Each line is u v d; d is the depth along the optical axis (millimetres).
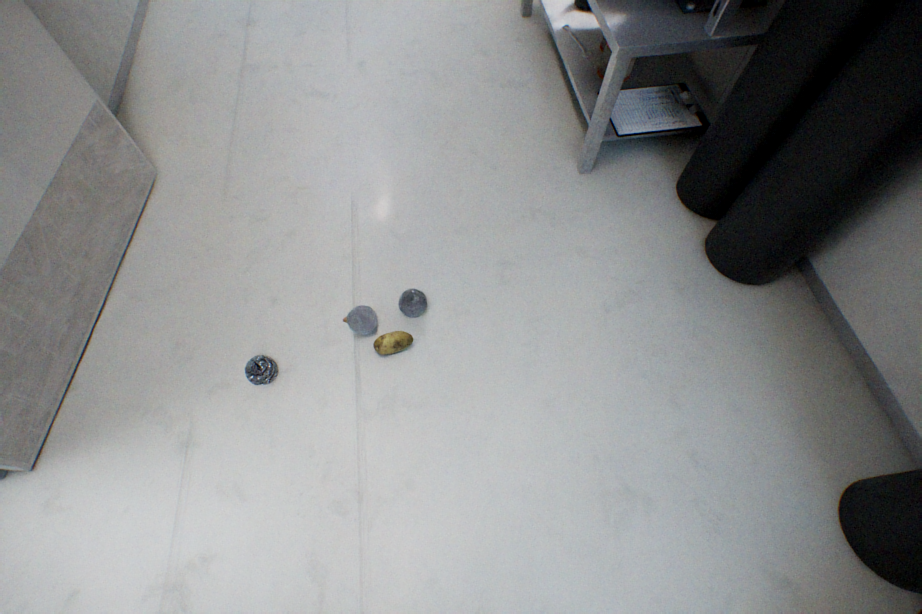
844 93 914
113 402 1207
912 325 1093
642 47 1179
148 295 1360
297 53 1902
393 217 1491
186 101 1765
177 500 1092
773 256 1224
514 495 1092
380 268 1398
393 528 1060
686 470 1115
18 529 1068
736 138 1232
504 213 1495
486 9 2042
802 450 1135
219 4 2070
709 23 1183
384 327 1305
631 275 1380
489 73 1833
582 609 983
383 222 1481
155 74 1841
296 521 1069
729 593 995
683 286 1361
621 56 1193
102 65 1689
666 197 1523
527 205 1510
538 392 1211
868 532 976
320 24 1997
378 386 1223
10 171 1067
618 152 1622
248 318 1321
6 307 1055
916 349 1091
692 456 1130
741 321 1304
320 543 1047
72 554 1042
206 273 1395
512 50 1902
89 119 1288
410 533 1055
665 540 1044
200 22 2006
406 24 1993
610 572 1015
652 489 1095
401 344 1239
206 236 1461
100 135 1326
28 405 1109
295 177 1577
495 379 1229
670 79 1622
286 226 1477
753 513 1069
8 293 1059
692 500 1083
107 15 1763
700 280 1370
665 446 1142
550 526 1059
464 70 1843
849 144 936
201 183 1567
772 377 1225
